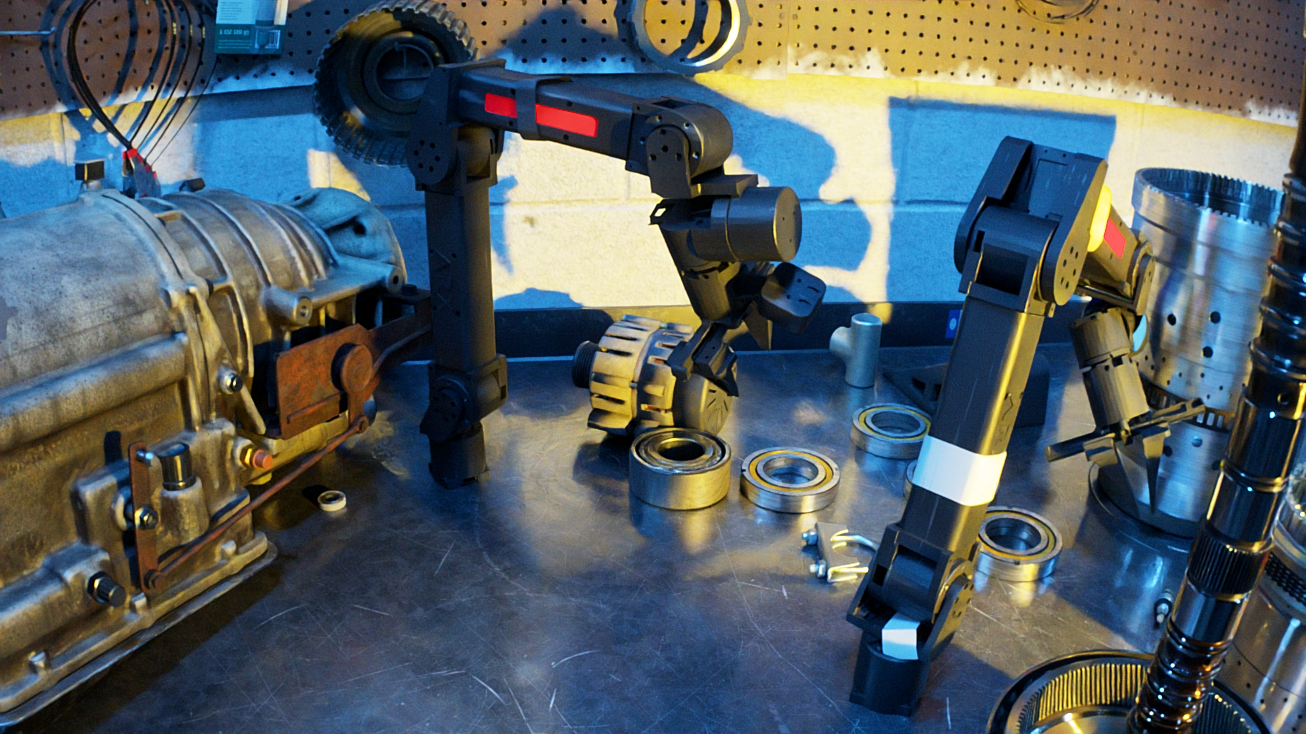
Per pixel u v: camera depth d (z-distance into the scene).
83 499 0.655
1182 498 0.923
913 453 1.119
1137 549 0.929
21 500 0.611
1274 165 1.392
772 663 0.791
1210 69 1.281
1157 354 0.911
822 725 0.719
